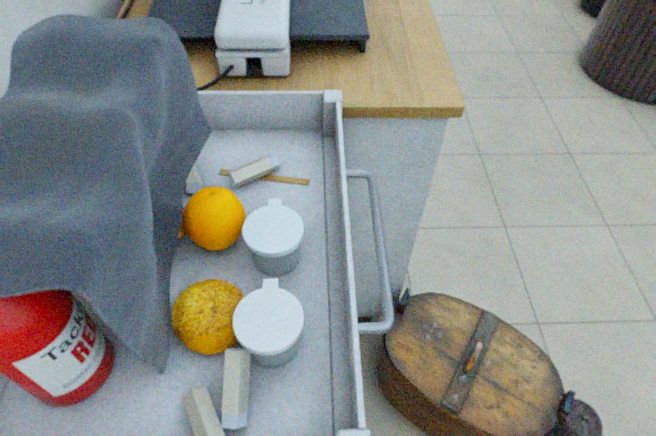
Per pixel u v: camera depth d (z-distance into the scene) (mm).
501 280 1346
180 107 493
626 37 1793
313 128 648
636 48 1780
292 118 633
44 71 394
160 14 725
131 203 323
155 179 484
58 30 404
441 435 1032
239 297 449
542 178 1610
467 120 1797
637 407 1128
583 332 1249
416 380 966
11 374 346
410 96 668
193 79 510
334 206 561
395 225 887
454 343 1019
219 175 588
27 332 318
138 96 376
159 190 488
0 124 329
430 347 1012
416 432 1080
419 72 706
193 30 698
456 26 2241
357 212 853
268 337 399
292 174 593
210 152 614
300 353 444
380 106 656
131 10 801
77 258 271
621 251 1422
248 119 631
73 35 404
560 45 2156
